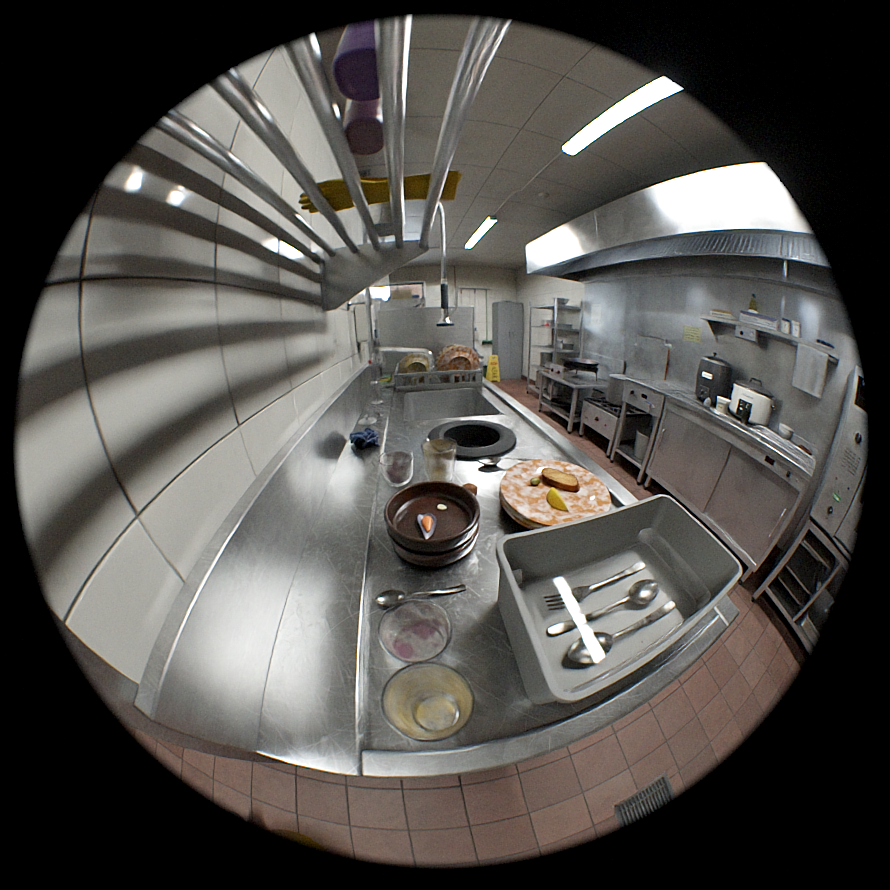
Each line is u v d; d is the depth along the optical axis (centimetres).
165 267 11.0
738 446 83.9
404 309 165.2
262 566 25.2
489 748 12.1
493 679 20.8
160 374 13.9
